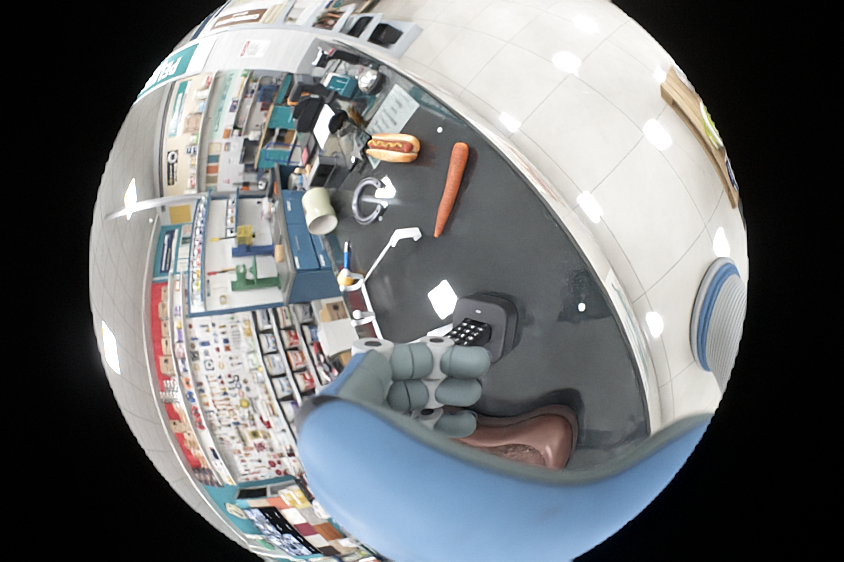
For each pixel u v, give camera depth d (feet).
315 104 2.861
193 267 5.278
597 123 2.877
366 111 2.046
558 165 3.685
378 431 0.177
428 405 0.544
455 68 4.906
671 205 2.094
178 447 4.696
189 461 4.808
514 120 4.143
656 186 2.282
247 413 11.180
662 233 2.339
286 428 7.397
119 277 4.029
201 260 5.319
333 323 8.859
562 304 1.004
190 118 7.638
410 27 5.225
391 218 1.854
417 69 5.884
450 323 1.517
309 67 3.881
